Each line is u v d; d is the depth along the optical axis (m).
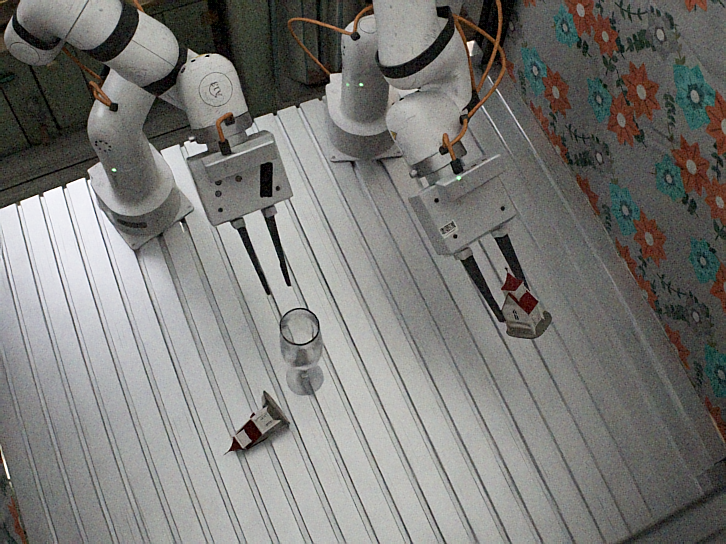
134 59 0.939
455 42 1.030
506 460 1.210
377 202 1.390
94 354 1.254
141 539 1.136
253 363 1.260
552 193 1.413
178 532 1.144
